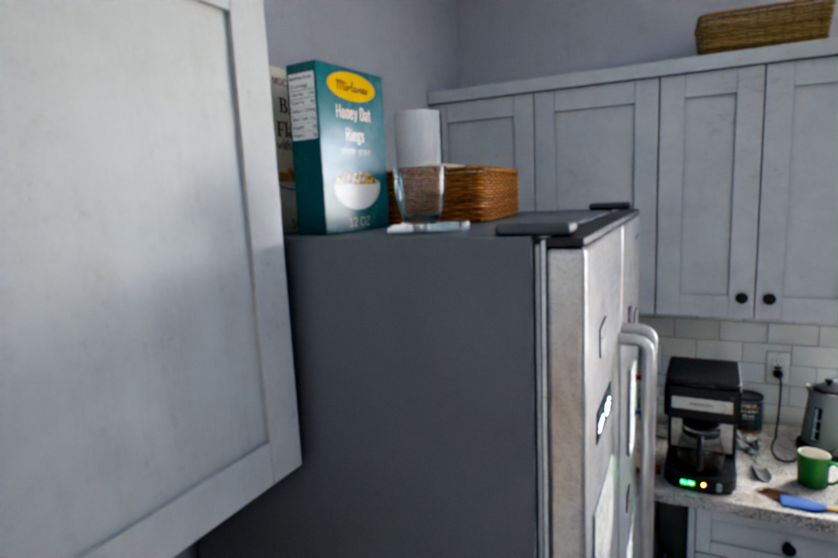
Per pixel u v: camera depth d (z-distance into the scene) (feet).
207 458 2.461
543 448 2.484
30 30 1.758
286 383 2.893
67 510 1.906
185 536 2.331
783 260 5.516
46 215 1.817
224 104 2.493
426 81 6.830
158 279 2.208
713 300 5.846
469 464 2.646
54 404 1.857
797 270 5.500
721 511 5.171
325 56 4.951
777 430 6.540
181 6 2.271
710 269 5.834
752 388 6.759
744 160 5.524
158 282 2.208
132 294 2.106
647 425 3.406
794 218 5.442
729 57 5.409
